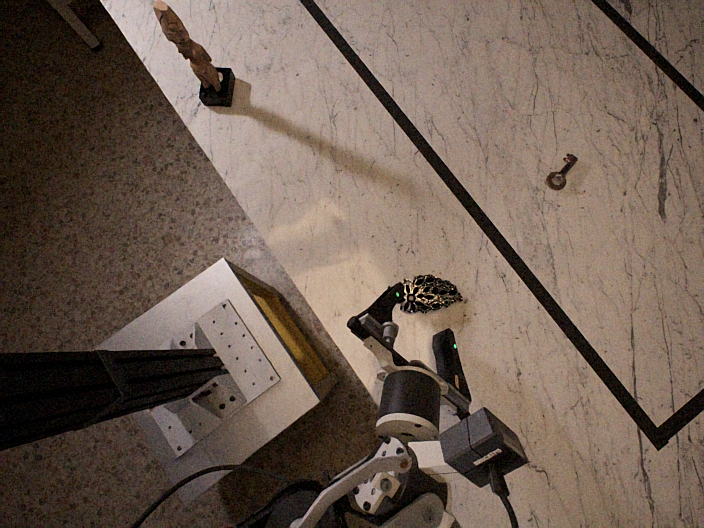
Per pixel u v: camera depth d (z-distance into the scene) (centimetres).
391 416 29.9
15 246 126.2
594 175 49.2
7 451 113.6
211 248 124.9
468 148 50.3
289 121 51.5
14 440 31.4
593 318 45.7
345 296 46.7
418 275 47.1
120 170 131.0
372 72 52.8
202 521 109.0
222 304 72.5
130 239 126.0
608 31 53.4
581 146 50.1
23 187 130.4
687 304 45.8
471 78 52.3
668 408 43.5
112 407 40.0
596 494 41.9
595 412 43.6
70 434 114.3
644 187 48.8
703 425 43.1
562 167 49.5
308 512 22.3
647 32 53.3
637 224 47.9
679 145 49.9
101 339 119.7
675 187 48.7
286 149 50.7
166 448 68.5
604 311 45.8
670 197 48.5
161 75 53.3
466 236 47.9
